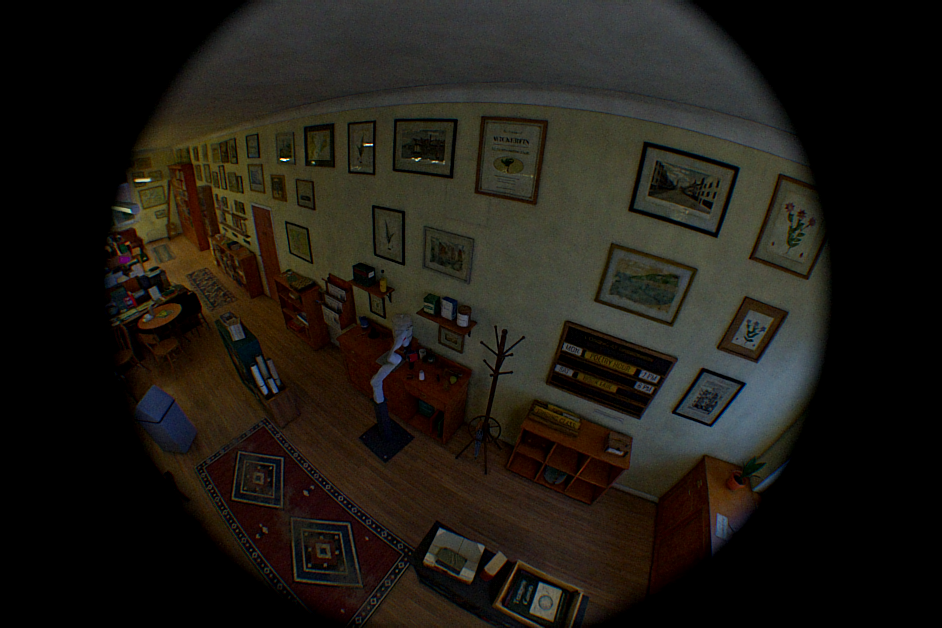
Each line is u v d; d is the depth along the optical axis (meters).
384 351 3.139
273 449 2.592
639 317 1.883
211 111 2.165
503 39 0.905
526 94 1.675
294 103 2.472
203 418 2.665
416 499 2.419
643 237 1.684
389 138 2.388
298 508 2.096
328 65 1.270
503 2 0.615
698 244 1.505
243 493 2.059
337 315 3.522
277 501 2.098
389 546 1.960
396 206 2.643
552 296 2.189
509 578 1.068
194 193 6.447
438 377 2.825
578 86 1.419
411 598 1.587
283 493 2.188
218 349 3.782
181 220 8.036
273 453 2.549
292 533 1.870
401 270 2.927
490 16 0.716
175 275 5.681
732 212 1.324
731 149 1.202
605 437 2.246
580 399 2.404
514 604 0.986
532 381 2.606
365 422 3.183
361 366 3.222
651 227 1.634
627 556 1.885
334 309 3.665
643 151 1.472
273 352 3.984
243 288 5.368
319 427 2.997
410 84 1.871
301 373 3.714
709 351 1.670
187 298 3.751
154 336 2.716
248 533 1.744
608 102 1.451
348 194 2.928
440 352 3.101
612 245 1.795
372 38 0.928
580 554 1.955
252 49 0.859
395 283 3.050
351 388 3.632
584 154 1.682
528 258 2.175
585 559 1.908
